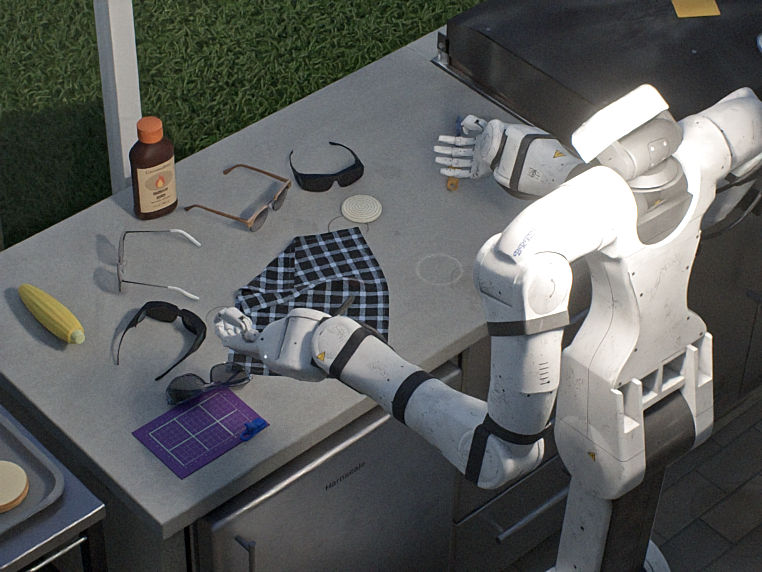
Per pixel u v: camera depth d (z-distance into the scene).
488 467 2.608
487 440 2.598
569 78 3.577
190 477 3.002
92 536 2.985
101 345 3.217
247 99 5.219
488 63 3.705
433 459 3.356
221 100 5.191
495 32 3.683
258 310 3.286
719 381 4.148
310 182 3.506
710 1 3.768
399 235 3.442
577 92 3.545
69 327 3.176
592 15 3.731
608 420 2.783
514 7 3.750
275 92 5.229
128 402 3.120
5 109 5.136
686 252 2.704
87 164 4.978
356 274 3.358
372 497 3.278
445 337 3.247
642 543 3.101
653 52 3.643
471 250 3.415
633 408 2.786
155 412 3.104
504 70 3.676
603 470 2.852
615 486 2.844
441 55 3.820
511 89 3.686
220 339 3.233
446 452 2.664
